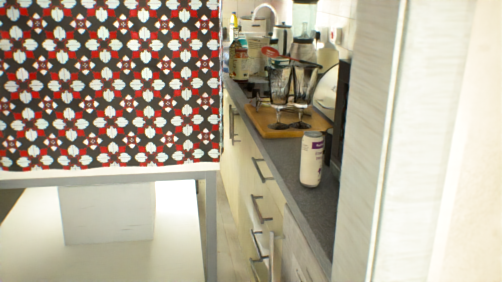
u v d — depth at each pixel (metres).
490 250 0.526
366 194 0.498
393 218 0.470
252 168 1.849
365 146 0.496
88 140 1.397
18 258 1.985
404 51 0.416
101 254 2.028
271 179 1.450
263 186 1.637
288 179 1.179
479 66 0.444
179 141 1.450
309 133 1.118
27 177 1.423
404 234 0.476
